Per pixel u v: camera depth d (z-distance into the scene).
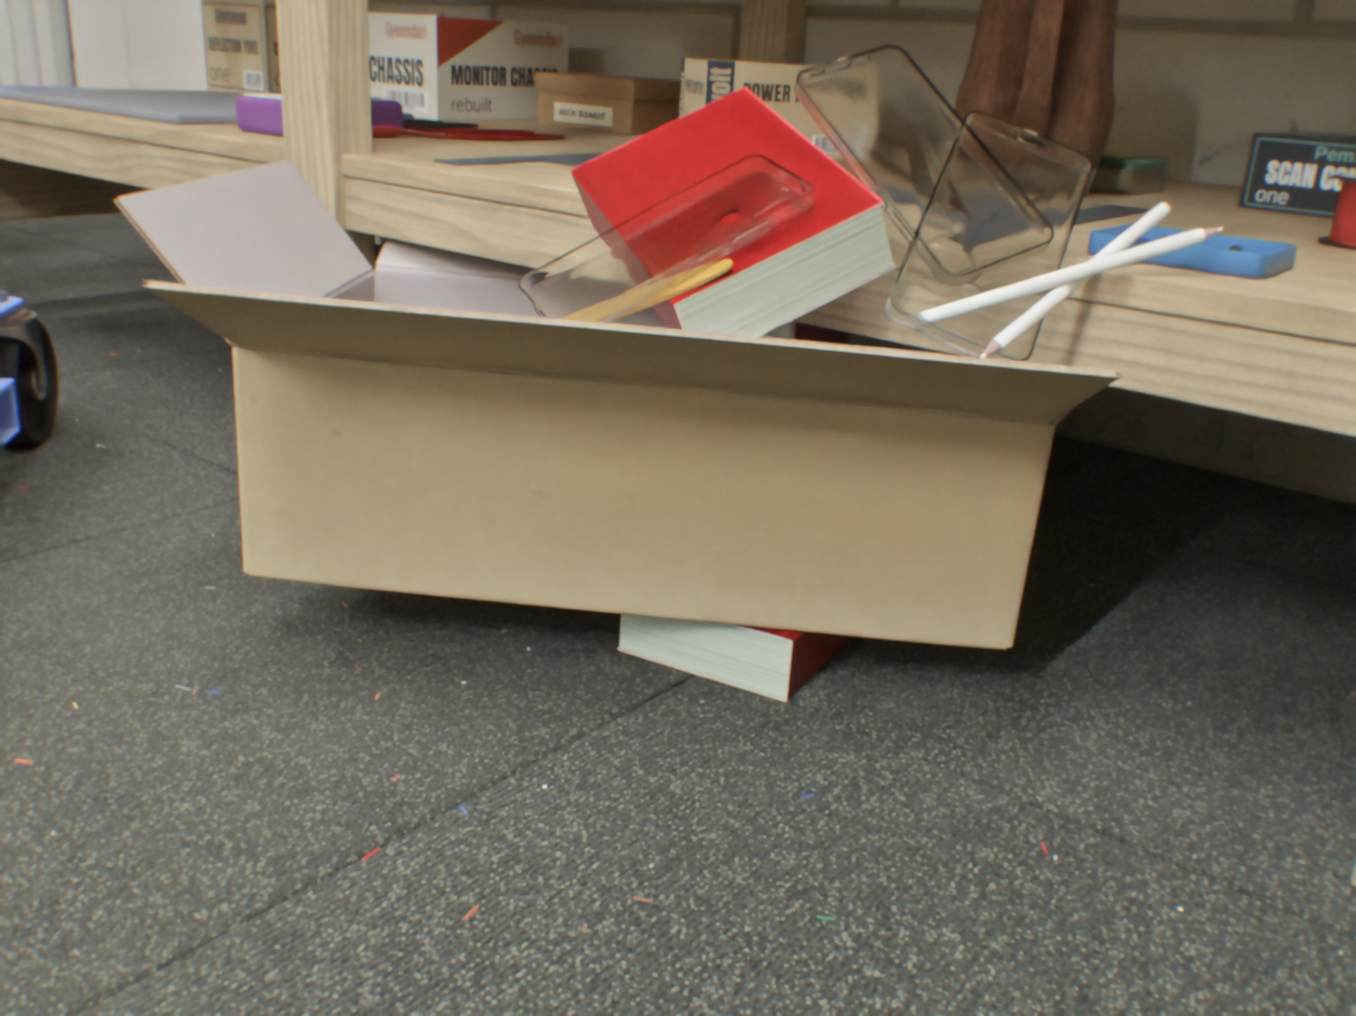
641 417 0.771
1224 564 1.101
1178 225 0.903
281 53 1.059
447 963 0.576
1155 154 1.316
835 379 0.700
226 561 0.989
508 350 0.707
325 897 0.614
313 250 0.959
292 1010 0.543
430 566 0.815
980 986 0.581
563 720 0.787
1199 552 1.125
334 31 1.022
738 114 0.817
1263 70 1.233
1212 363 0.658
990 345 0.634
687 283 0.689
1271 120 1.240
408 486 0.796
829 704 0.825
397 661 0.848
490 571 0.814
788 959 0.591
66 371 1.483
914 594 0.802
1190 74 1.276
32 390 1.201
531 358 0.723
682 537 0.798
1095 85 1.002
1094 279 0.684
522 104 1.629
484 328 0.658
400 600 0.939
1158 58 1.291
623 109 1.472
